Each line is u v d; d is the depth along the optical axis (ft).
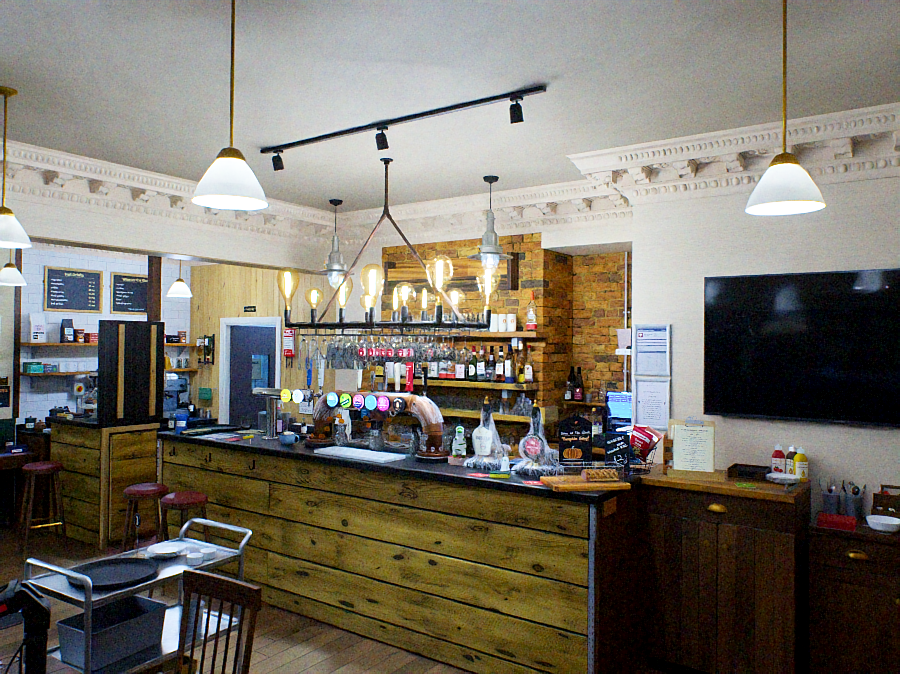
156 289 21.494
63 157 14.810
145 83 10.749
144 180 16.385
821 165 12.679
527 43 9.183
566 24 8.626
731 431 13.669
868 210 12.399
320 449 15.184
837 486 12.605
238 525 16.487
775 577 11.564
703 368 13.996
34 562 9.204
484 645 12.510
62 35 9.077
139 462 20.722
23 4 8.245
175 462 17.970
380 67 10.033
